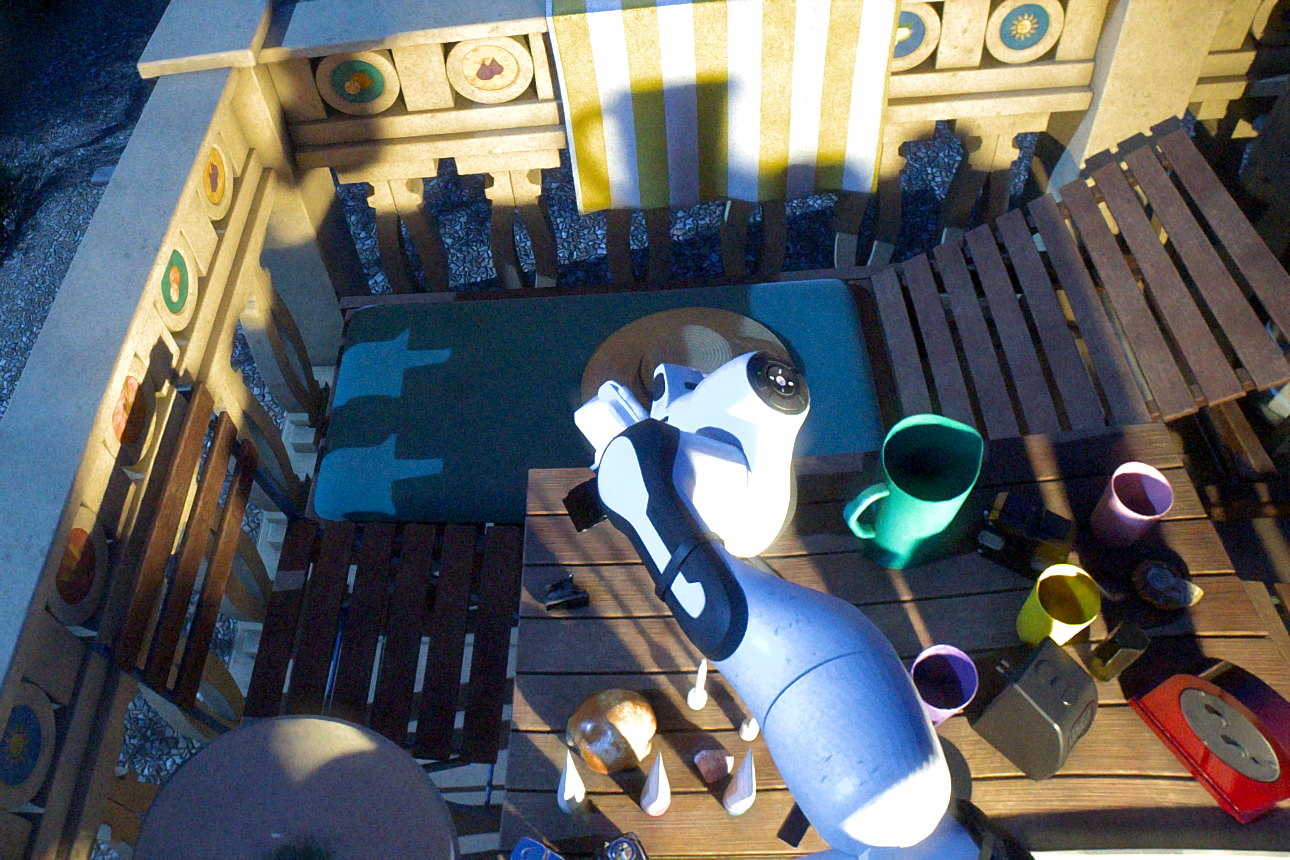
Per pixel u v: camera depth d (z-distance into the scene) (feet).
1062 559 2.932
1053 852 2.414
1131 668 2.766
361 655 4.605
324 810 3.665
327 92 6.226
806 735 1.687
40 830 3.346
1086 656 2.850
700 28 5.250
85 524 4.093
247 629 6.021
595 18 5.333
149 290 4.599
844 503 3.652
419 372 6.317
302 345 7.173
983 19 4.975
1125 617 2.895
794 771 1.679
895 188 6.008
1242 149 5.172
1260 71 4.694
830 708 1.686
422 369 6.329
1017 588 3.133
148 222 4.941
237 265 5.837
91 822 3.576
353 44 5.758
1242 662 2.664
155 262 4.705
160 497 4.120
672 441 2.540
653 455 2.498
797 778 1.664
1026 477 3.439
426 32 5.618
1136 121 4.955
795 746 1.700
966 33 5.065
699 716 3.198
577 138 5.950
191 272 5.380
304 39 5.866
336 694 4.474
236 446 4.856
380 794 3.623
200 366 5.307
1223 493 4.207
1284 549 4.669
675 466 2.484
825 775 1.593
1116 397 4.226
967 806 1.577
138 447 4.629
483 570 4.799
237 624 6.495
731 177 5.982
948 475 3.249
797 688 1.785
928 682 2.989
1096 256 4.768
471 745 4.119
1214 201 4.339
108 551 4.328
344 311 7.169
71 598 3.936
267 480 5.067
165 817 3.634
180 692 3.907
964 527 3.389
